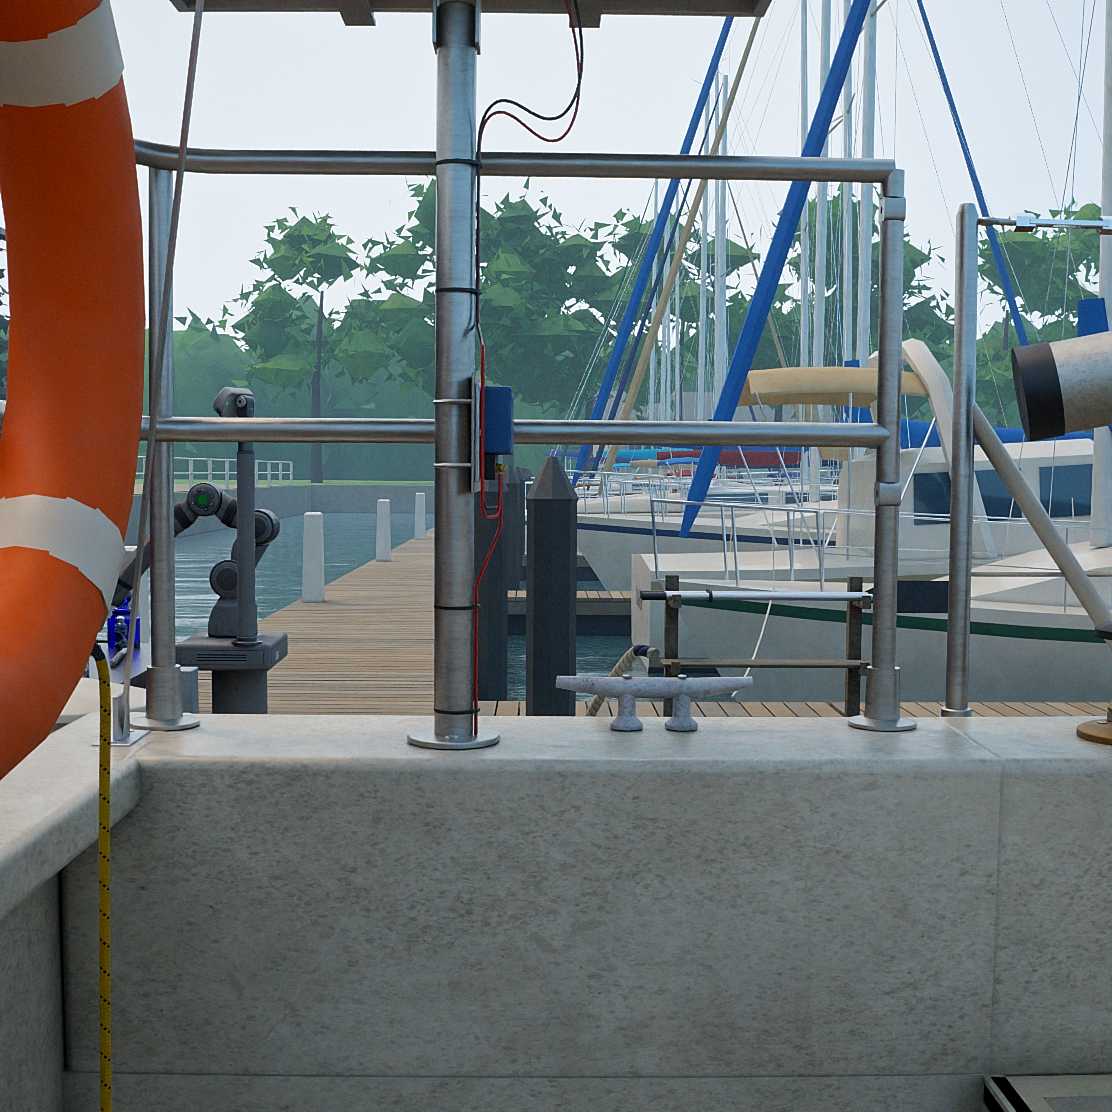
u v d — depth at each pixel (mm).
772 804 1262
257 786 1254
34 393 950
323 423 1394
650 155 1389
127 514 971
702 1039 1274
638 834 1262
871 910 1269
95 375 959
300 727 1404
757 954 1270
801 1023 1275
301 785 1254
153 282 1369
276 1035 1268
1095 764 1266
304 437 1395
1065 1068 1280
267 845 1257
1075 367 1363
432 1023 1270
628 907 1266
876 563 1424
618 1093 1274
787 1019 1275
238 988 1265
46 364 951
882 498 1412
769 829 1263
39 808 1050
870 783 1262
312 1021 1268
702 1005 1272
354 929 1263
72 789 1115
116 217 961
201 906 1260
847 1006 1275
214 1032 1267
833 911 1269
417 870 1261
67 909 1259
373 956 1265
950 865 1268
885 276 1402
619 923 1267
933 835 1266
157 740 1328
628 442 1407
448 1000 1269
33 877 980
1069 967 1274
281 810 1255
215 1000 1265
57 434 938
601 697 1511
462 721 1325
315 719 1450
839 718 1480
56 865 1029
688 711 1409
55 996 1252
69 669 850
